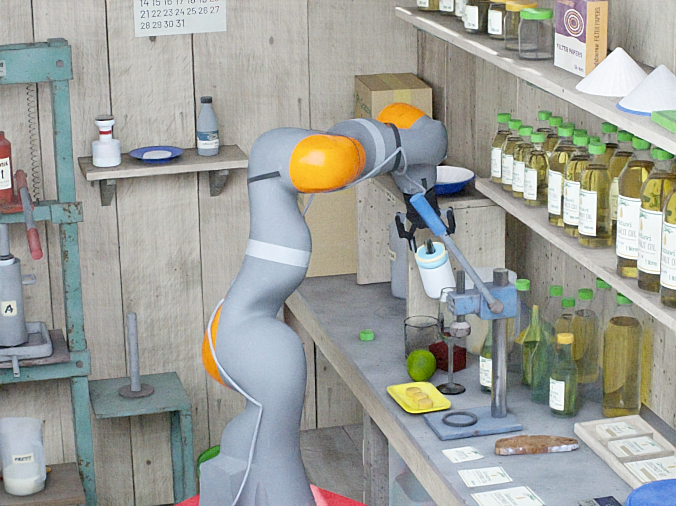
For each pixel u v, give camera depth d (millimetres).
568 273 4038
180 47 4856
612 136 3702
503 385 3544
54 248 4924
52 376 4678
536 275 4254
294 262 3426
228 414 5221
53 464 4772
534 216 3653
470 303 3461
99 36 4784
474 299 3461
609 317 3814
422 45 5013
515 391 3752
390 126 3646
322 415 5308
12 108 4774
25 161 4827
